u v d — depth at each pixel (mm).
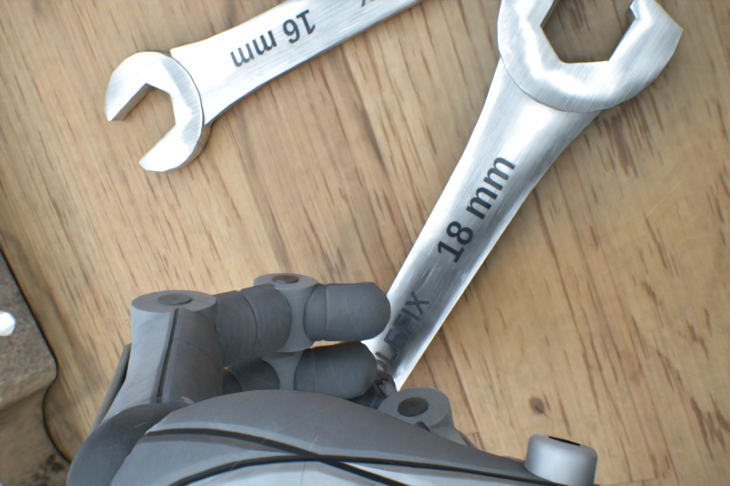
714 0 141
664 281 156
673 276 155
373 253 180
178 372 83
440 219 163
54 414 237
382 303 139
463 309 175
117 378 97
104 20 194
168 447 59
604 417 168
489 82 160
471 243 161
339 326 136
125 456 65
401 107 169
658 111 149
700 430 161
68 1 197
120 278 213
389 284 181
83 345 225
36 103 209
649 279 157
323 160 180
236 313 121
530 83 146
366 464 51
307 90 177
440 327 178
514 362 173
